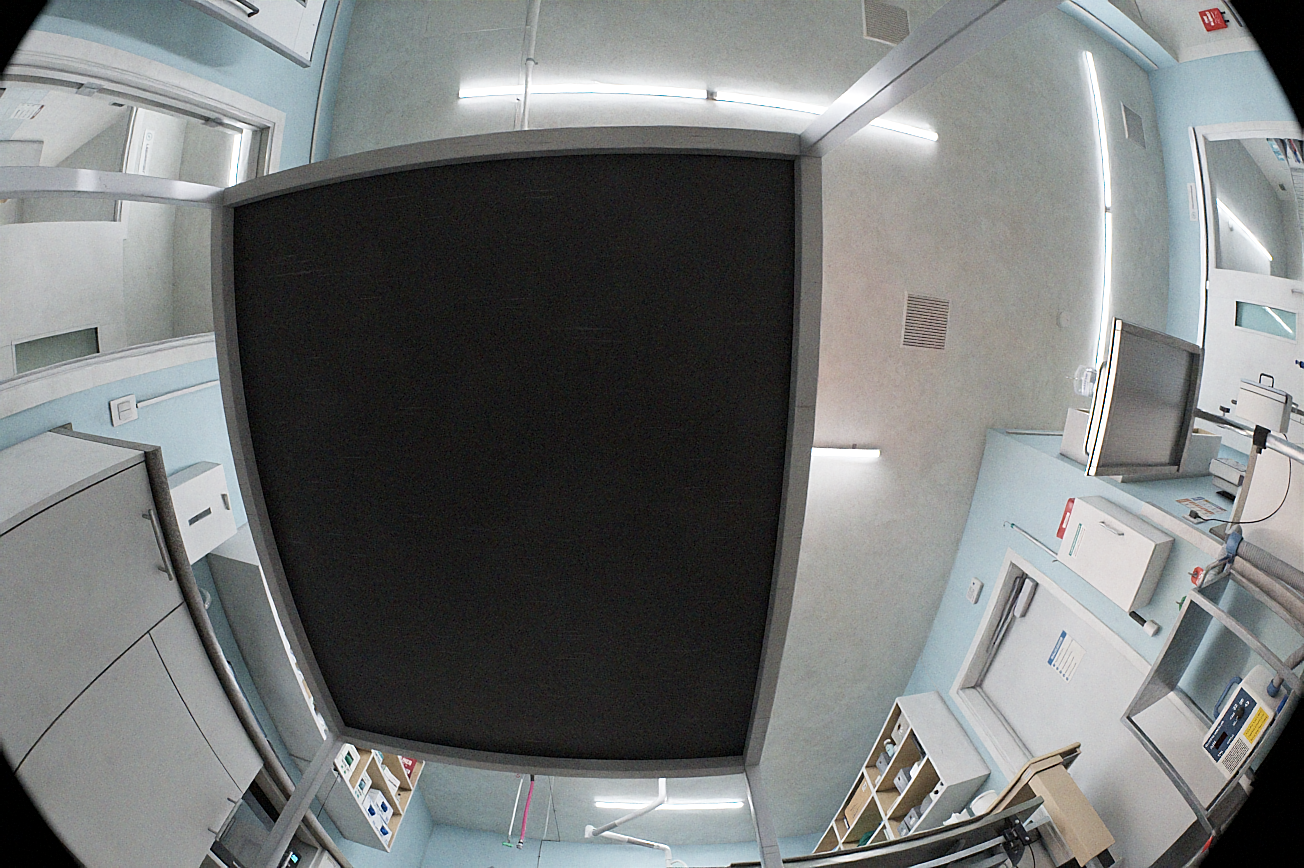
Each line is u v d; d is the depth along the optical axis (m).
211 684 0.797
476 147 0.555
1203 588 0.699
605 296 0.632
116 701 0.474
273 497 0.703
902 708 2.382
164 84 0.867
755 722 0.777
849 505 2.486
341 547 0.723
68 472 0.514
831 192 2.106
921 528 2.529
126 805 0.358
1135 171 1.963
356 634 0.768
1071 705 1.487
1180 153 1.701
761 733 0.785
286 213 0.593
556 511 0.704
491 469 0.689
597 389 0.662
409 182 0.591
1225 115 1.058
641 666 0.775
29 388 0.596
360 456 0.684
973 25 0.200
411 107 1.987
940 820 1.854
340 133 2.001
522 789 3.071
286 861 0.826
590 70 1.966
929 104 1.973
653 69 1.967
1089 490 1.583
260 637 1.485
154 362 1.140
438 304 0.632
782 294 0.632
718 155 0.588
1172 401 0.717
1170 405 0.719
